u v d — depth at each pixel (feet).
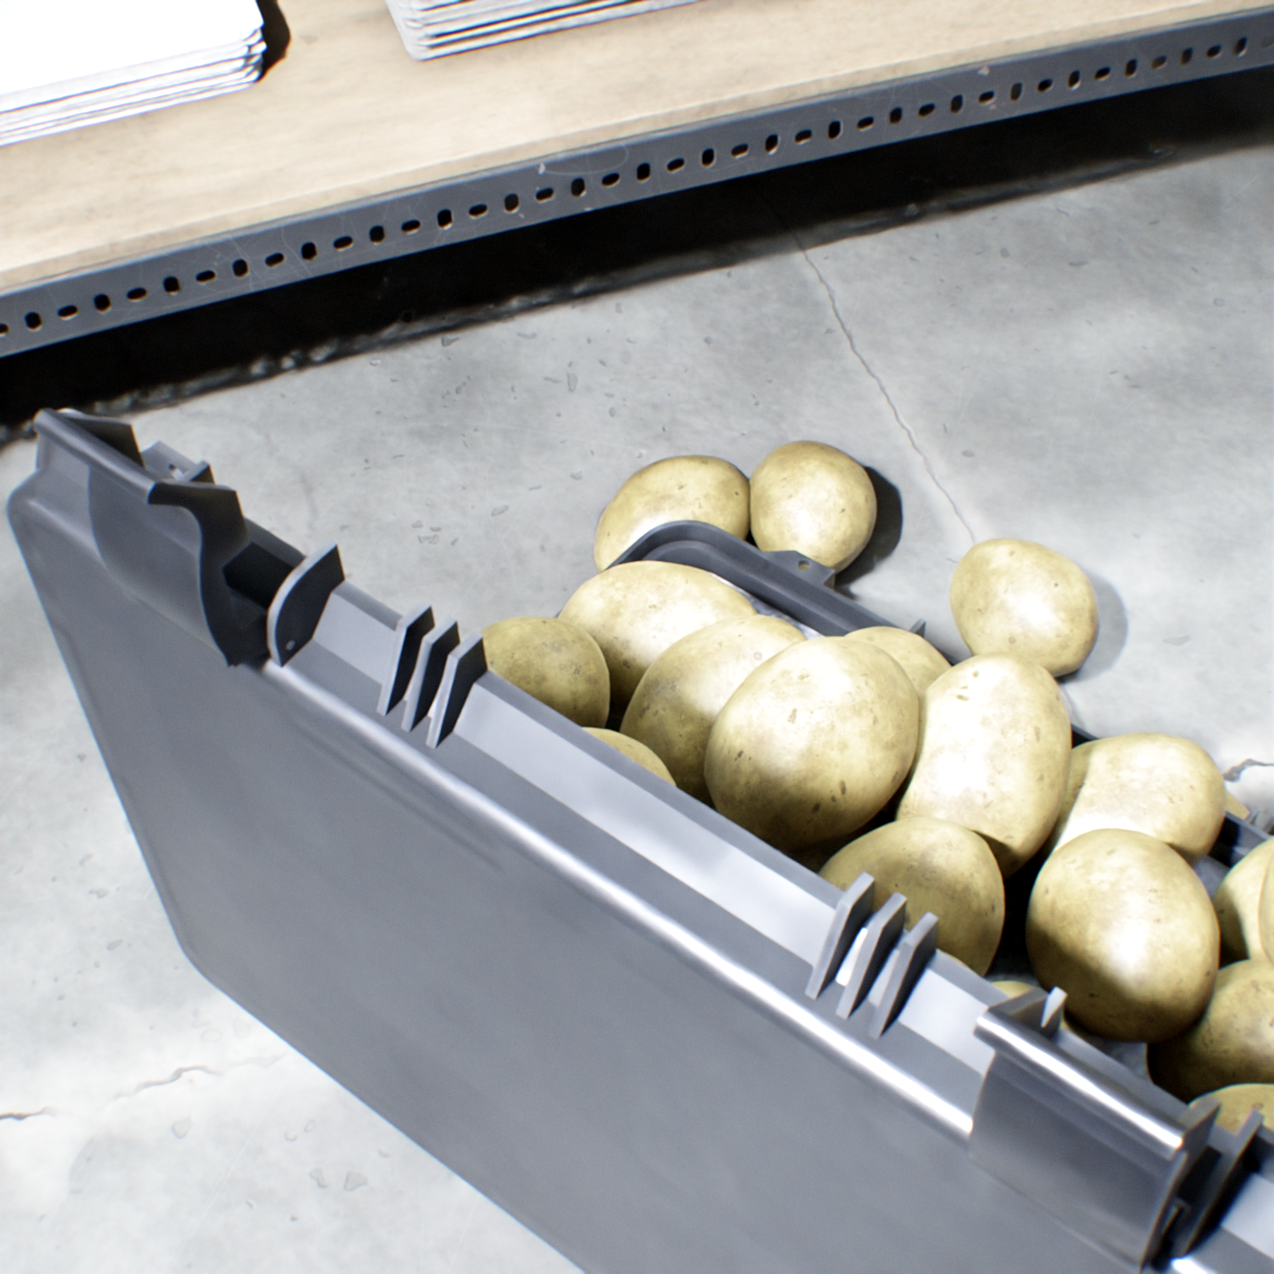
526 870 1.719
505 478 4.004
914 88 3.781
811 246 4.430
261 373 4.236
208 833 2.238
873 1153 1.625
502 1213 3.008
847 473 3.676
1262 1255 1.424
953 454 3.998
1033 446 4.005
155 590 1.767
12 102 3.640
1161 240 4.407
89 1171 3.072
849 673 2.512
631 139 3.676
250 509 3.979
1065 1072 1.238
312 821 1.990
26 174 3.633
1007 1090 1.349
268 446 4.092
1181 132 4.665
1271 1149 1.412
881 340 4.223
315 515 3.961
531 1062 2.016
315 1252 2.976
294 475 4.035
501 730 1.743
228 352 4.285
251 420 4.144
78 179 3.613
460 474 4.016
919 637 2.912
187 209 3.536
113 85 3.681
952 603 3.597
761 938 1.619
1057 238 4.421
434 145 3.622
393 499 3.980
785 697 2.494
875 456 4.003
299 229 3.582
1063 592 3.444
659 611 2.892
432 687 1.765
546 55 3.795
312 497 3.993
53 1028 3.240
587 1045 1.885
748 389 4.141
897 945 1.570
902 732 2.526
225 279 3.608
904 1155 1.589
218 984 2.621
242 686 1.885
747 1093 1.713
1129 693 3.595
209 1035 3.223
